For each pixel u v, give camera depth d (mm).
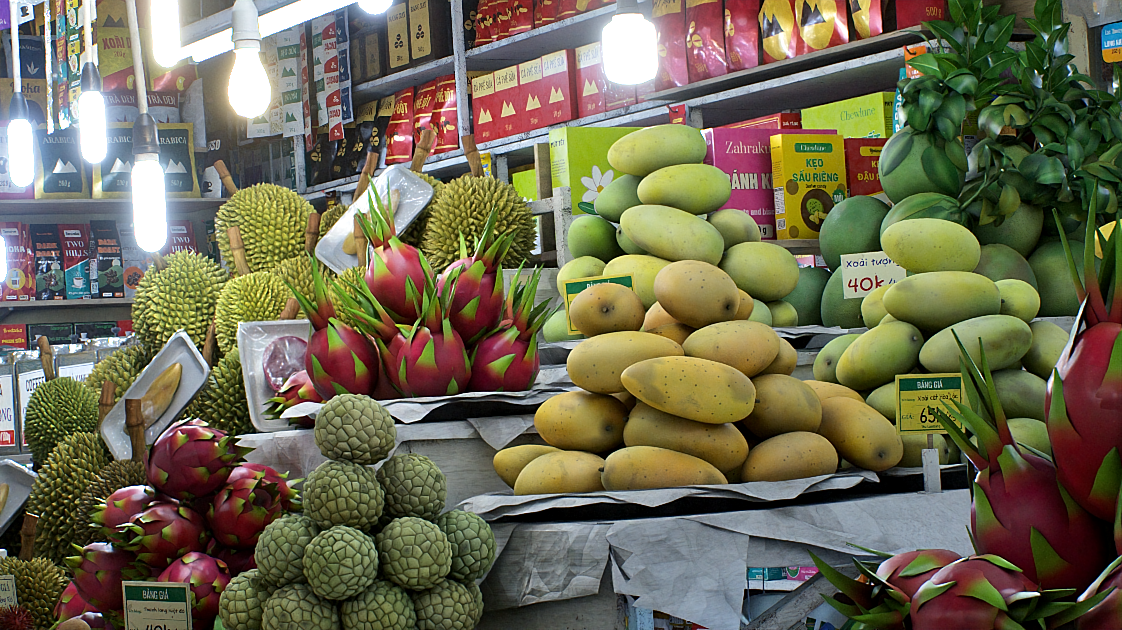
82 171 8033
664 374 3189
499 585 3223
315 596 2986
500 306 3659
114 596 3566
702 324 3363
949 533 3192
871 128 5660
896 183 4377
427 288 3576
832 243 4417
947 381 3326
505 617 3267
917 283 3557
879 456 3378
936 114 4283
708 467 3195
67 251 8281
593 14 6675
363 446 3049
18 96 5510
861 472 3373
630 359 3260
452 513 3092
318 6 6723
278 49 8188
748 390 3207
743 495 3147
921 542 3160
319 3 6577
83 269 8306
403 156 7609
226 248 4567
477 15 7212
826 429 3439
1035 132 4447
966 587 1707
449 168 7282
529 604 3152
